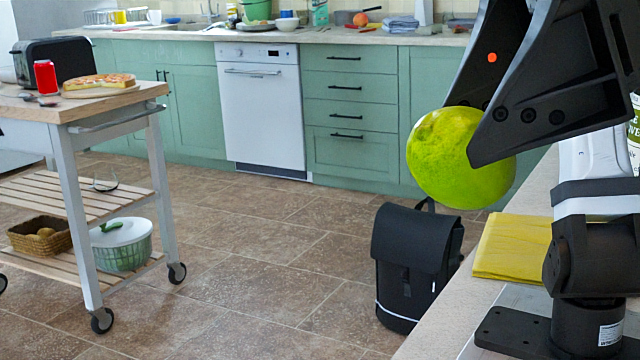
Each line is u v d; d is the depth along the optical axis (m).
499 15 0.365
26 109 2.056
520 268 0.770
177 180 3.996
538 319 0.643
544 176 1.103
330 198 3.559
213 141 4.031
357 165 3.535
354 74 3.352
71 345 2.286
